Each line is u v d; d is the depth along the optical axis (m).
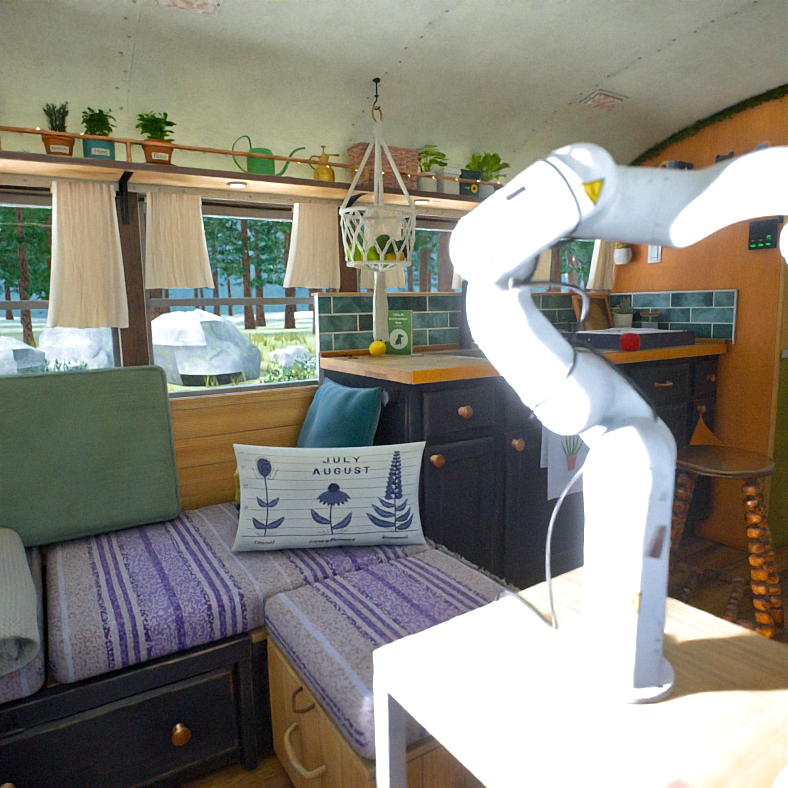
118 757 1.213
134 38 1.529
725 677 0.701
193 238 1.874
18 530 1.520
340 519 1.487
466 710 0.658
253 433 2.008
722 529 2.608
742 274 2.434
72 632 1.157
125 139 1.624
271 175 1.851
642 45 1.850
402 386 1.737
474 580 1.318
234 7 1.483
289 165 2.061
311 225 2.073
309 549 1.535
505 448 1.923
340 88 1.896
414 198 2.184
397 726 0.781
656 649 0.674
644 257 2.825
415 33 1.684
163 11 1.459
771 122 2.275
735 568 2.363
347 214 2.009
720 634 0.795
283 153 2.041
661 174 0.629
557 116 2.299
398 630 1.115
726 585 2.222
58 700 1.121
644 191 0.627
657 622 0.669
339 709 0.965
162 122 1.739
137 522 1.684
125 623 1.199
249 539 1.489
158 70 1.656
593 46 1.838
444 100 2.065
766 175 0.551
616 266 2.968
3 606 1.102
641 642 0.665
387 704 0.767
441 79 1.942
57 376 1.604
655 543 0.649
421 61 1.828
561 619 0.848
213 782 1.332
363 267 1.951
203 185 1.875
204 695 1.299
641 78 2.080
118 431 1.660
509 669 0.732
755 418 2.442
